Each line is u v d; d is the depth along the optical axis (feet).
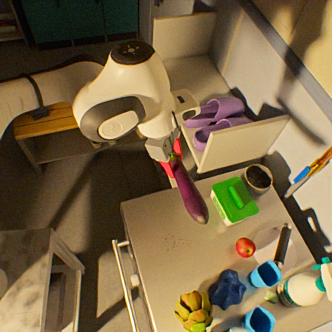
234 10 3.875
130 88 1.470
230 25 4.055
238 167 4.007
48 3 7.534
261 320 2.646
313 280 2.412
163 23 4.103
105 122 1.485
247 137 3.322
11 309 2.996
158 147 1.916
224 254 3.032
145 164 6.938
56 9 7.727
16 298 3.053
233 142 3.309
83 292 5.347
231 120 3.706
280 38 3.134
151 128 1.768
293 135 3.325
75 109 1.538
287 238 2.919
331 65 2.609
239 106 3.970
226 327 2.675
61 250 3.918
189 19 4.192
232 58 4.210
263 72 3.586
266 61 3.480
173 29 4.244
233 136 3.186
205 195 3.378
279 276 2.679
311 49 2.785
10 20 8.687
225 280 2.794
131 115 1.531
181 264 2.936
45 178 6.495
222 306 2.719
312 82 2.839
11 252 3.291
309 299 2.447
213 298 2.751
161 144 1.923
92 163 6.814
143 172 6.816
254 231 3.199
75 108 1.537
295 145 3.332
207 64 4.722
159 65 1.488
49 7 7.625
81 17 8.135
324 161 2.776
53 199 6.250
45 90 1.644
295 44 2.968
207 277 2.893
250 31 3.645
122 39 9.318
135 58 1.404
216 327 2.667
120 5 8.223
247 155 3.761
